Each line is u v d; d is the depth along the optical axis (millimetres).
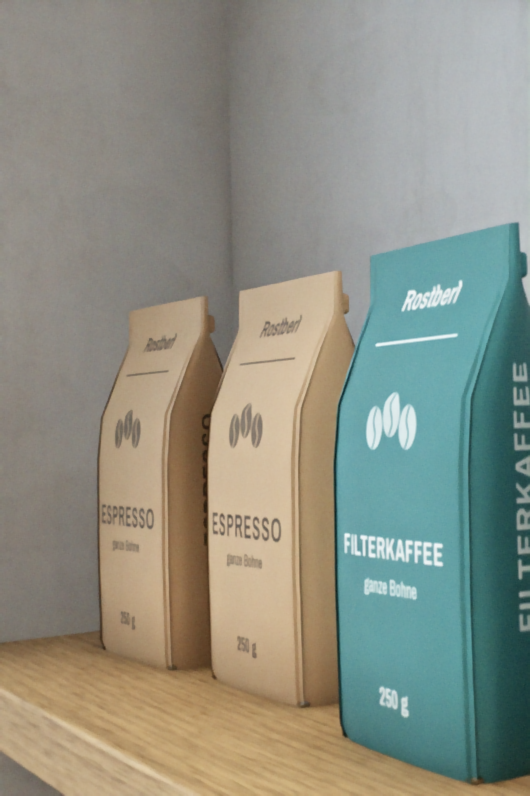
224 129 857
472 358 412
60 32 790
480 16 625
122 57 815
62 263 784
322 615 521
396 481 431
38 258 775
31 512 765
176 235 832
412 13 675
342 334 533
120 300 806
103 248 801
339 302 533
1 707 568
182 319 637
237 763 433
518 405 414
